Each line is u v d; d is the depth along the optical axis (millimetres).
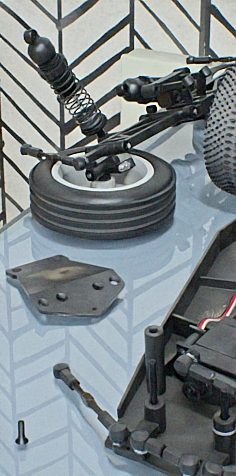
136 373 489
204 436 464
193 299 553
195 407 480
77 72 1179
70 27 1161
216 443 444
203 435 464
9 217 1301
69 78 663
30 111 1227
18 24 1188
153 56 1108
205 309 545
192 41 1104
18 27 1190
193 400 474
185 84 702
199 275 559
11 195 1286
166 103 723
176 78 728
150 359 478
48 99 1209
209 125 643
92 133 686
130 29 1130
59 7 1157
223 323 496
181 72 733
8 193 1287
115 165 649
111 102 1175
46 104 1213
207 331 492
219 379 450
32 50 649
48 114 1217
